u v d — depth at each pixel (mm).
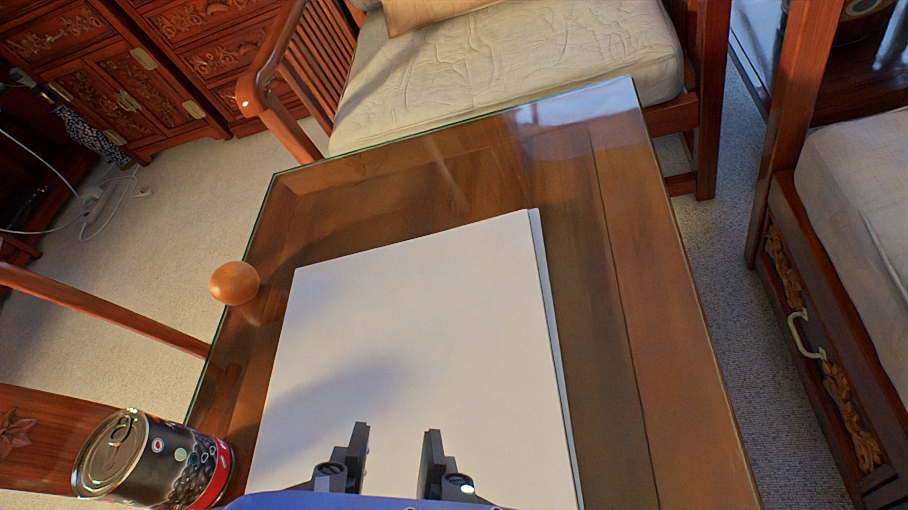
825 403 724
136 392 1412
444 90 980
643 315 433
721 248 1025
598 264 480
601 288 464
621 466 370
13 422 517
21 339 1792
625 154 548
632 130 565
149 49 1788
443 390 435
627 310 441
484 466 384
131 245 1906
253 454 495
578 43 908
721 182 1118
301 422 469
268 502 133
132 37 1738
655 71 842
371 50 1190
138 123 2066
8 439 507
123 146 2172
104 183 2258
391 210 636
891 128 589
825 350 700
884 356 523
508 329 447
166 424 436
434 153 671
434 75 1021
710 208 1090
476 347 448
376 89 1067
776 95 666
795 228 700
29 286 551
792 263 739
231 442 513
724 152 1163
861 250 542
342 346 505
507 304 463
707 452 355
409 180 658
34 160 2470
